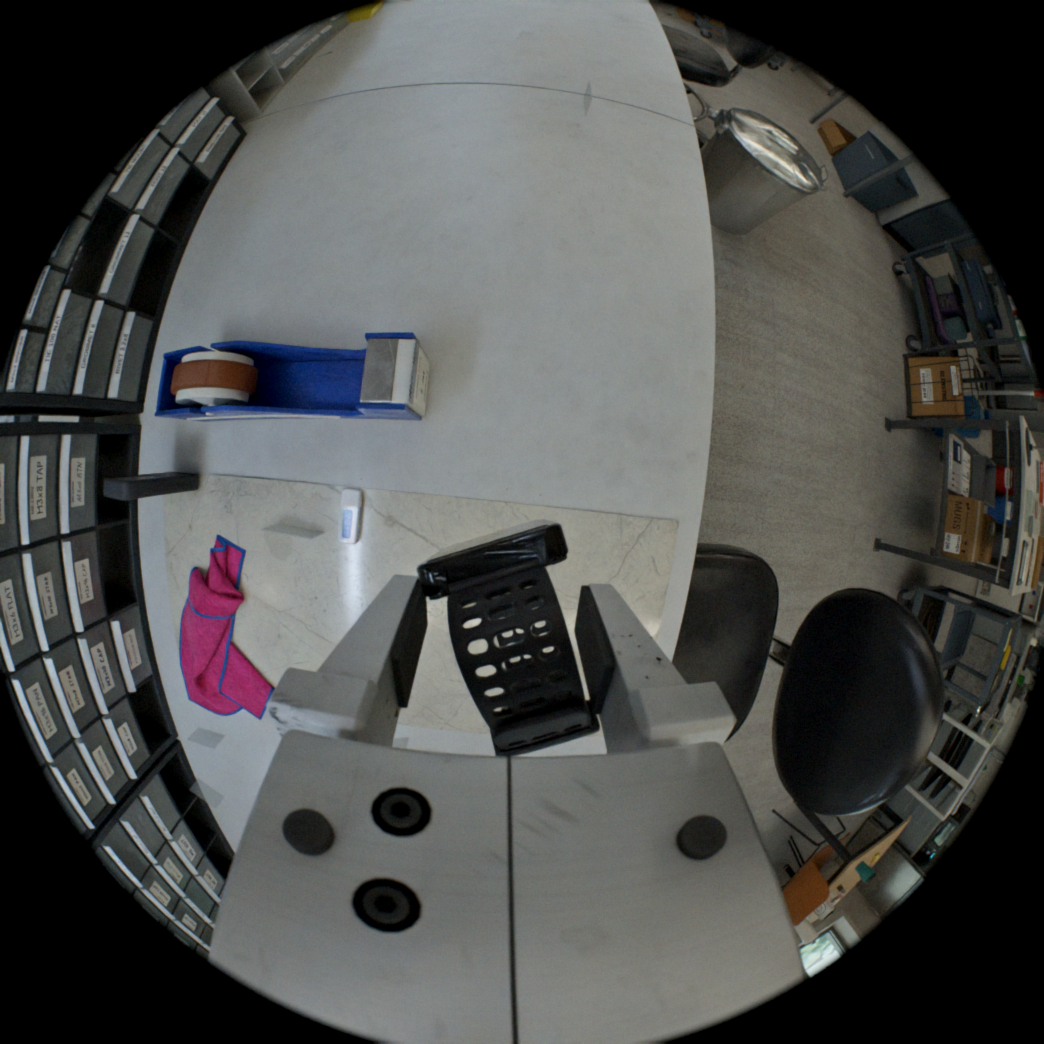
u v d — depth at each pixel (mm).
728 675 715
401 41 277
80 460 246
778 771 566
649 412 413
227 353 274
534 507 415
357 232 358
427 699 436
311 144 321
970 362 1351
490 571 97
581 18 278
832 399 1282
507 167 358
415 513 406
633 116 349
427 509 407
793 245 1176
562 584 428
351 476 399
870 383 1289
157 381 356
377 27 250
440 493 409
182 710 419
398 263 370
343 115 315
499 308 387
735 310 1206
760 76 941
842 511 1352
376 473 401
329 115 312
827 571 1383
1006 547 1279
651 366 406
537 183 364
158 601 395
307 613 412
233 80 151
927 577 1488
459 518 411
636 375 407
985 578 686
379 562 410
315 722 52
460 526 412
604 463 417
